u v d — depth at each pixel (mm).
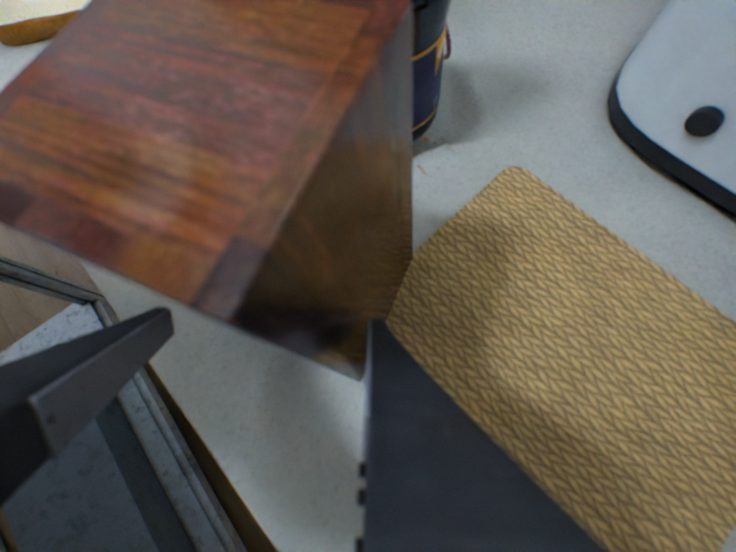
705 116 150
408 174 106
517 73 219
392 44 62
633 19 230
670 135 169
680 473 138
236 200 50
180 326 172
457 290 168
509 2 241
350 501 143
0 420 64
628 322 159
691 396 148
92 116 60
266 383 161
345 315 93
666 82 159
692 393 148
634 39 224
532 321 162
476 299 166
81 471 743
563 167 194
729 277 168
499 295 166
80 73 65
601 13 234
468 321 163
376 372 85
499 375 154
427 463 58
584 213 179
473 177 194
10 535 927
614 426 145
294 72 59
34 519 716
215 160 54
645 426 145
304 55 60
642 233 178
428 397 76
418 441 63
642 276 166
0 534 928
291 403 157
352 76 57
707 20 138
